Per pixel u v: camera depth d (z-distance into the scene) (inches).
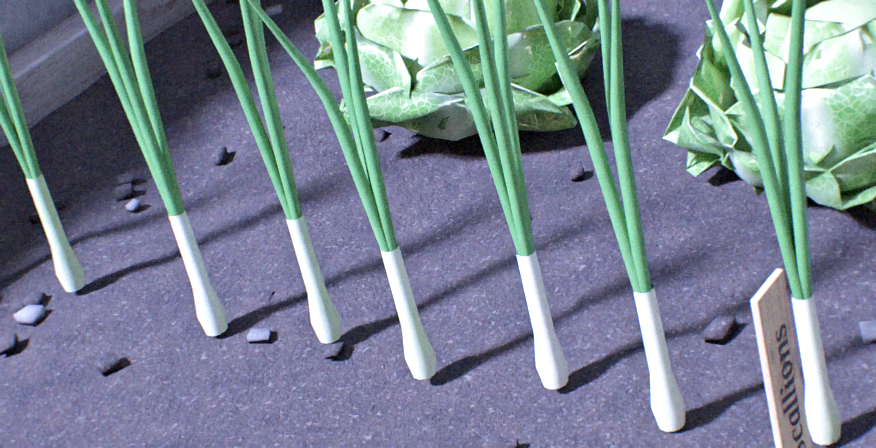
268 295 40.15
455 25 42.14
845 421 32.40
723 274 37.36
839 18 37.43
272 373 37.90
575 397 34.78
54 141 49.55
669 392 32.58
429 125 43.09
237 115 48.66
